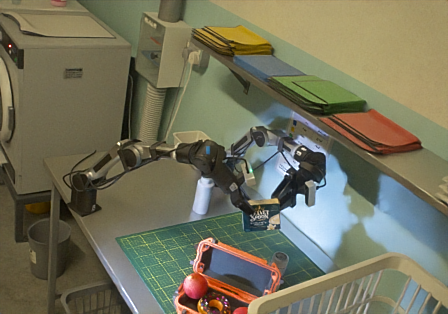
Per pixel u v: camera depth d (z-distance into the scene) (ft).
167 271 5.167
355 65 5.343
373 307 5.349
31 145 8.473
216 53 6.032
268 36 6.407
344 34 5.409
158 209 6.097
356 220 5.605
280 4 6.153
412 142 4.628
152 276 5.057
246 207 4.782
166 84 8.032
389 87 5.031
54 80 8.102
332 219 5.903
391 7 4.886
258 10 6.499
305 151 5.425
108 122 9.090
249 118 6.936
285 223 6.405
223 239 5.832
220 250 4.840
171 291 4.930
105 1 10.335
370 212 5.430
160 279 5.043
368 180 5.399
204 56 7.461
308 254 5.935
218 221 6.122
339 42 5.480
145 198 6.241
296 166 6.271
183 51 7.653
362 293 5.515
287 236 6.166
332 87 5.364
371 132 4.642
